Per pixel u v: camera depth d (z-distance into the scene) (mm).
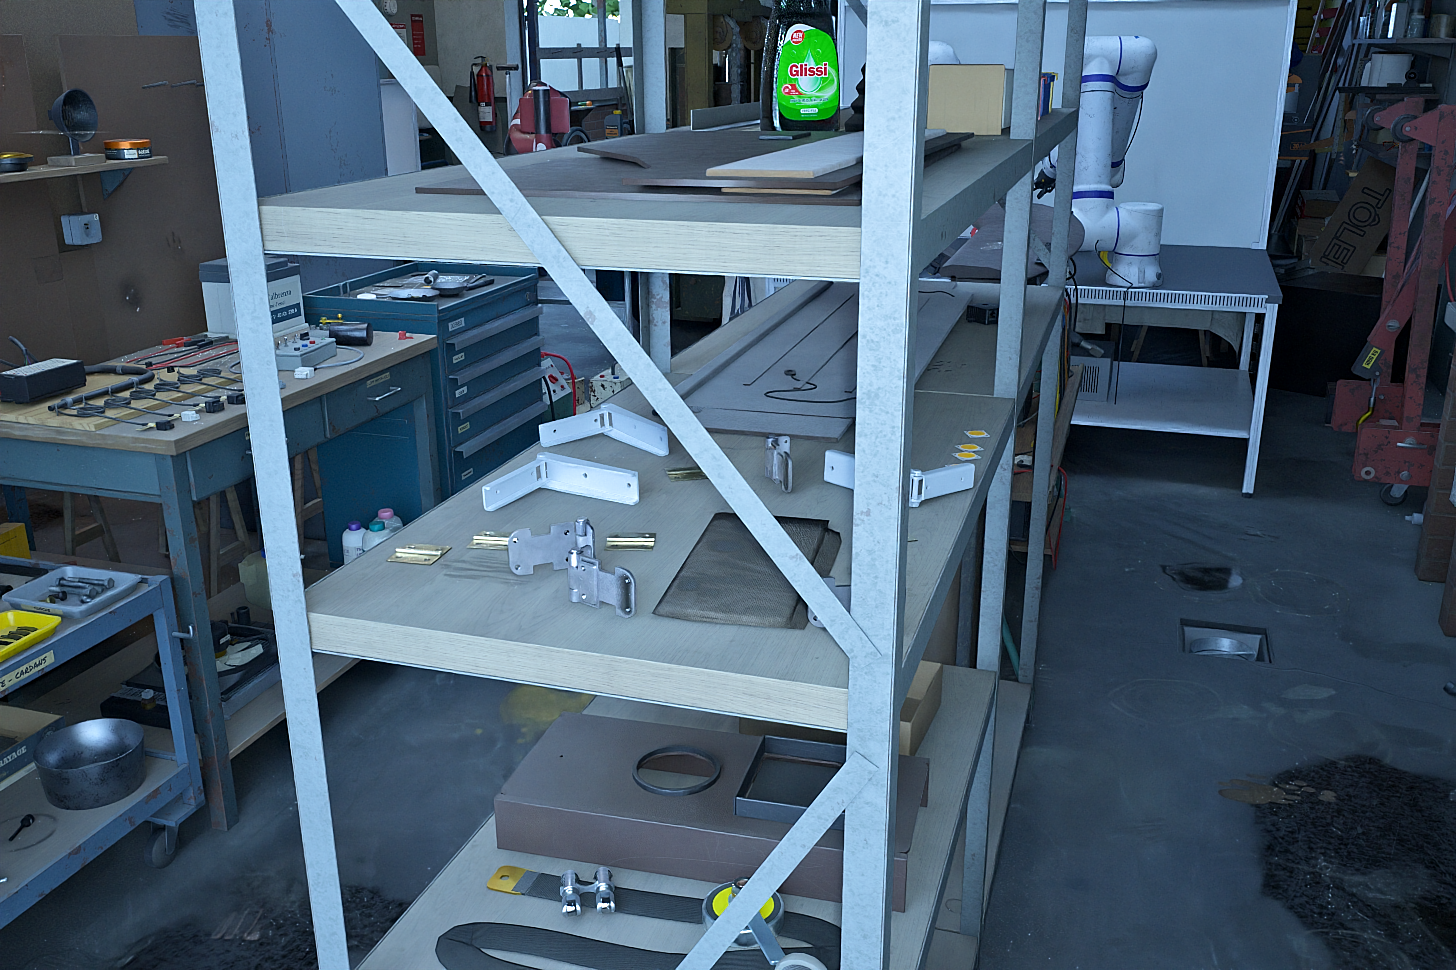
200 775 2652
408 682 3413
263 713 2909
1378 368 4734
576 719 1812
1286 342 6166
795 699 1092
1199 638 3759
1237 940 2414
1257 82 5353
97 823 2437
